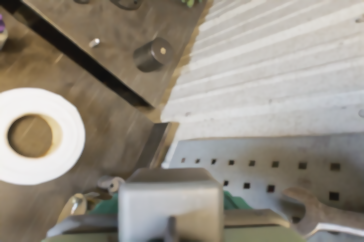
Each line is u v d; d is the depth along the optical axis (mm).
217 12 898
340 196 255
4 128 336
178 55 753
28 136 401
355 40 425
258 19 681
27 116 402
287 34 545
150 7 679
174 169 94
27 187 395
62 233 84
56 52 444
